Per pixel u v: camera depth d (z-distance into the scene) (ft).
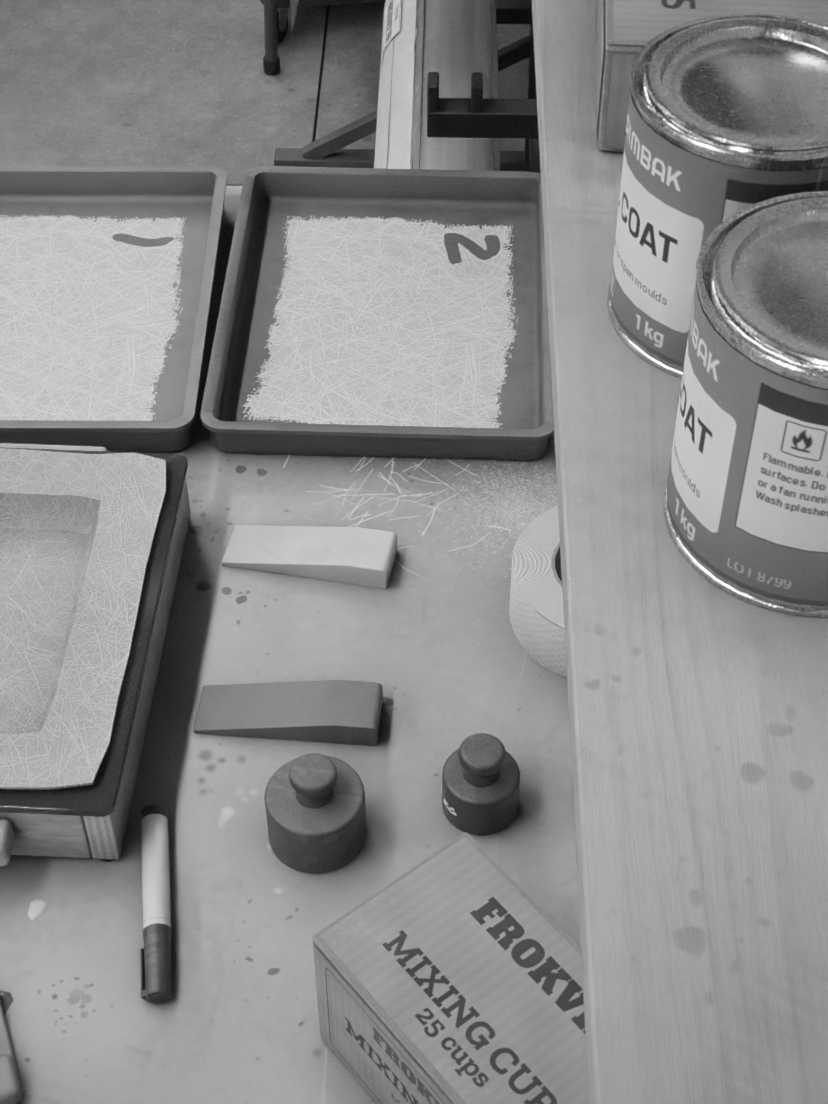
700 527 2.170
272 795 3.601
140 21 11.509
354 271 5.033
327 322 4.873
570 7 3.199
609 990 1.804
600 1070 1.743
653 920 1.862
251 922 3.559
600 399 2.446
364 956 3.085
